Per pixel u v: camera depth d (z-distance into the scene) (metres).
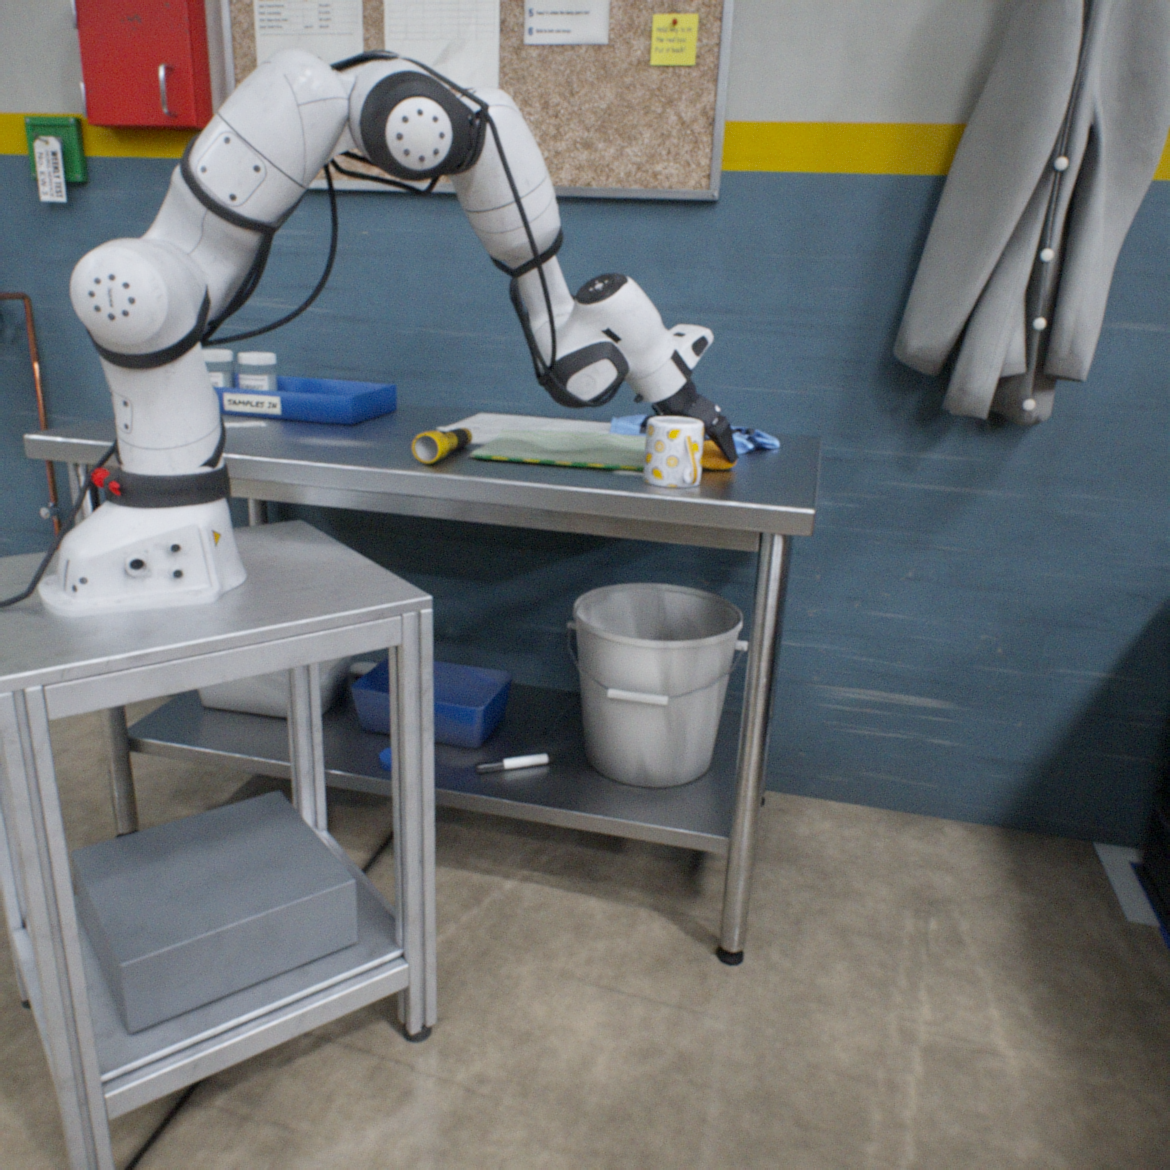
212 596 1.099
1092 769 1.853
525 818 1.574
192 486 1.084
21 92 1.961
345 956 1.283
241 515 2.134
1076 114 1.391
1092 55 1.368
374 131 0.969
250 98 0.968
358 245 1.889
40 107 1.961
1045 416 1.627
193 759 1.703
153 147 1.929
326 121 0.993
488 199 1.102
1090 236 1.445
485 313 1.869
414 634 1.149
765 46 1.620
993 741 1.882
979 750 1.894
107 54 1.831
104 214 1.997
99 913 1.191
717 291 1.755
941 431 1.735
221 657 1.012
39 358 2.137
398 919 1.294
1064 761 1.861
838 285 1.704
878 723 1.927
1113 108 1.460
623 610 1.778
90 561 1.049
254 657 1.035
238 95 0.976
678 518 1.279
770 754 2.003
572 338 1.263
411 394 1.955
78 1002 1.019
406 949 1.288
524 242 1.142
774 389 1.783
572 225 1.781
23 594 1.061
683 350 1.319
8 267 2.088
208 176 0.981
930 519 1.786
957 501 1.765
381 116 0.961
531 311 1.341
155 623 1.030
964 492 1.757
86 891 1.239
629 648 1.530
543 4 1.664
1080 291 1.465
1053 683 1.822
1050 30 1.361
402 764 1.201
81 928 1.313
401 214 1.851
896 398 1.737
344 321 1.942
